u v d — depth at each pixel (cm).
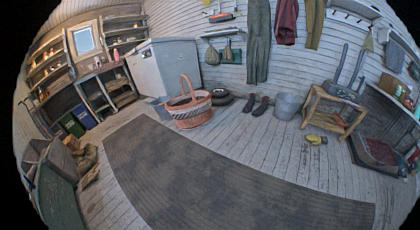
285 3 40.4
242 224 37.0
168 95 116.3
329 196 39.1
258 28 68.1
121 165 63.1
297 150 71.8
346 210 27.2
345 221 21.7
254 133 89.9
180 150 77.5
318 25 45.0
